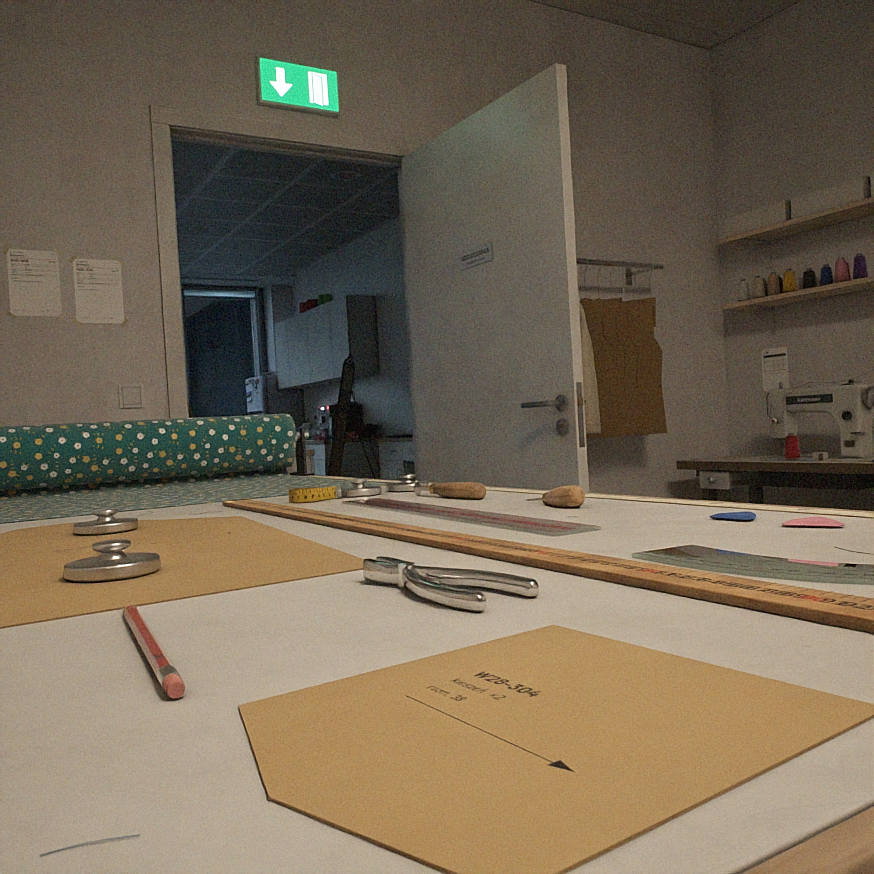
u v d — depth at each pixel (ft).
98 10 8.752
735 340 13.643
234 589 1.642
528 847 0.584
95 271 8.708
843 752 0.719
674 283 13.250
